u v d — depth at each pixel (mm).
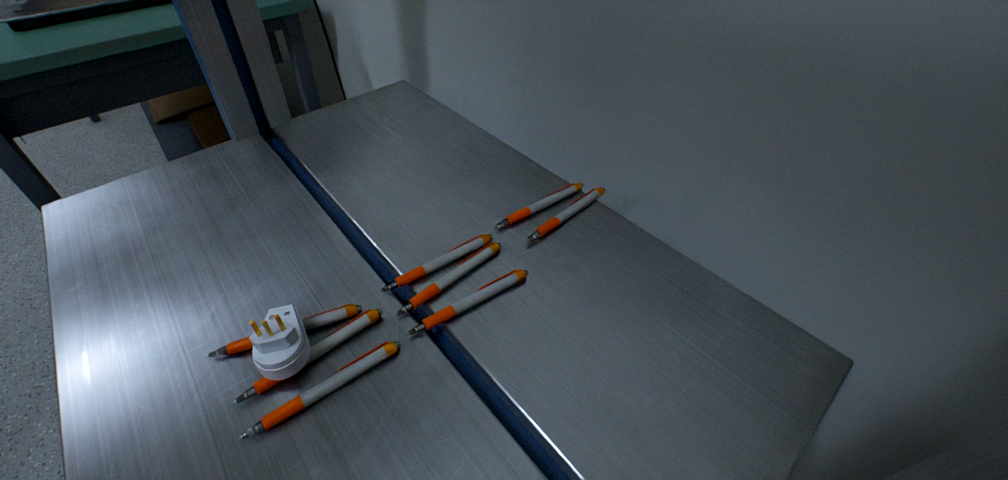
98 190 561
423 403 348
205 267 460
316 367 373
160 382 364
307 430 334
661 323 401
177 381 365
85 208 534
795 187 423
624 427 332
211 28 546
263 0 1008
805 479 561
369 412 343
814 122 387
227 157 613
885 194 369
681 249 562
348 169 588
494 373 366
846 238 406
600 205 525
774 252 466
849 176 384
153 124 1851
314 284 440
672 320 403
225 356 382
